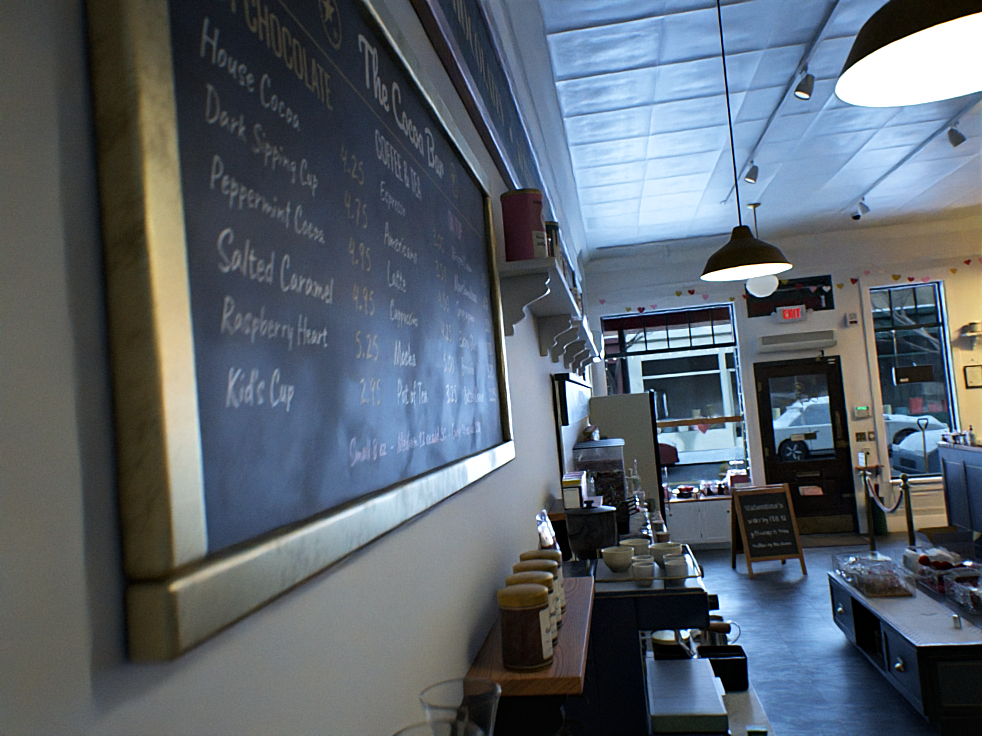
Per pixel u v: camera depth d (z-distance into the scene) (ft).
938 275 31.652
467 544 4.999
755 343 32.904
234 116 2.173
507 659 4.586
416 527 3.842
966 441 27.173
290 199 2.509
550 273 7.608
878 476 31.972
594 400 23.266
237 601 1.820
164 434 1.597
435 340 4.374
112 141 1.618
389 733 3.159
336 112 3.046
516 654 4.543
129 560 1.580
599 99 15.800
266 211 2.320
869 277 32.231
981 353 31.532
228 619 1.773
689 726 6.920
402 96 4.149
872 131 19.510
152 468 1.580
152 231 1.621
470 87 6.189
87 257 1.593
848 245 32.461
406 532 3.662
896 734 13.954
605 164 20.197
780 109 16.997
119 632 1.582
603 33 12.970
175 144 1.741
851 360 32.287
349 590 2.864
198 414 1.839
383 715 3.107
